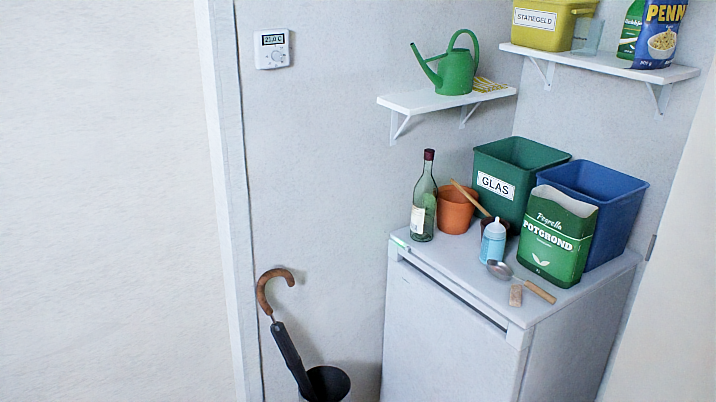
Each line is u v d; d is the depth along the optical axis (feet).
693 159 3.714
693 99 4.661
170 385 5.094
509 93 5.309
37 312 4.061
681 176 3.809
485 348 4.775
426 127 5.461
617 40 5.078
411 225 5.412
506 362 4.594
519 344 4.411
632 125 5.162
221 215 4.554
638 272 5.489
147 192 4.220
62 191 3.835
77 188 3.889
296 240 4.993
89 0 3.482
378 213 5.524
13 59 3.358
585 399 5.932
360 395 6.589
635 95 5.067
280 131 4.429
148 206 4.269
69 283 4.124
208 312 5.032
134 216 4.231
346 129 4.842
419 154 5.554
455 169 6.006
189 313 4.906
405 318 5.730
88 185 3.927
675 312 4.093
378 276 5.916
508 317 4.457
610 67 4.535
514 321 4.410
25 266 3.880
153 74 3.902
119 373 4.703
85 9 3.488
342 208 5.190
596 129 5.481
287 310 5.273
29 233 3.810
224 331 5.238
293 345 5.201
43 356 4.224
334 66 4.503
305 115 4.517
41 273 3.968
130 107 3.894
